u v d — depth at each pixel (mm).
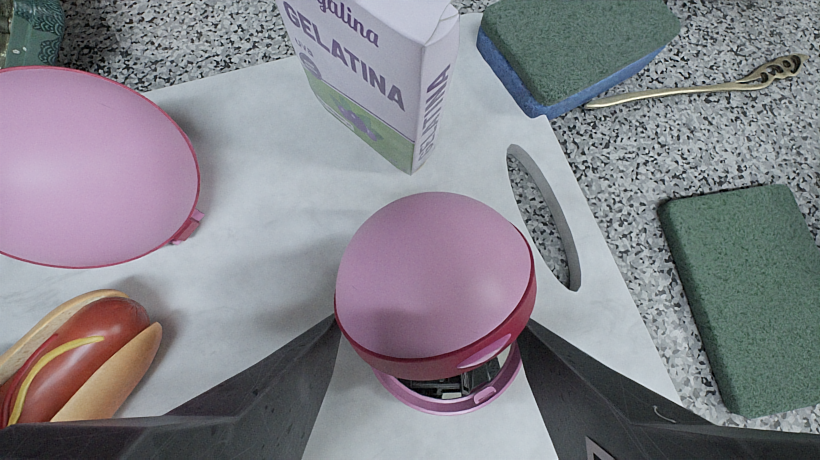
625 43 172
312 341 99
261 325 151
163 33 198
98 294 130
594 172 189
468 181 172
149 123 119
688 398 163
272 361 88
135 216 116
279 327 151
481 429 145
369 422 144
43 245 106
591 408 75
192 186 136
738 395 156
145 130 117
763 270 171
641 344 157
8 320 147
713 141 197
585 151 192
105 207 108
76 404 115
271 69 183
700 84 207
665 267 178
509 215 169
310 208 165
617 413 67
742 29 218
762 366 159
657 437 57
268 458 78
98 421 55
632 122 198
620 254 179
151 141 117
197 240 159
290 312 153
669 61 210
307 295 155
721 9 221
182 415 68
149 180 116
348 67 122
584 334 157
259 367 86
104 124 107
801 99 207
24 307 149
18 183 96
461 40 192
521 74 169
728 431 52
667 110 201
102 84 114
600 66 168
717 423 161
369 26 94
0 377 118
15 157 95
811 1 227
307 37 126
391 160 167
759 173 194
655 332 170
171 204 126
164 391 143
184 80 191
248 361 148
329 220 164
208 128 173
